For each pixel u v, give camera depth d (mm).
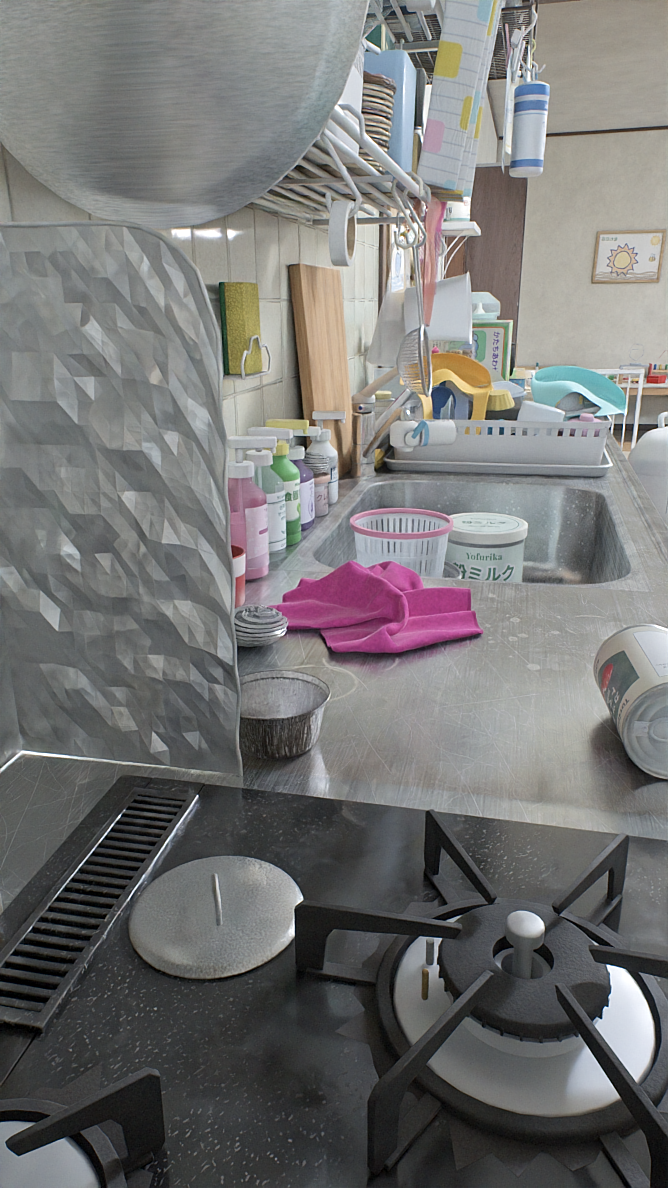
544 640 827
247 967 414
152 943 426
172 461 528
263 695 665
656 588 973
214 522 533
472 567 1220
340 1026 383
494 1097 345
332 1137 334
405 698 709
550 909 446
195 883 469
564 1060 360
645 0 3951
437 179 1109
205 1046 374
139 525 546
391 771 599
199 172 476
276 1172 321
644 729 577
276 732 597
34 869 501
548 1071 355
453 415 1760
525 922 378
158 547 544
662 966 368
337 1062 365
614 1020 379
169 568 551
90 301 508
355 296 1869
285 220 1313
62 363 522
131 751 606
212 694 580
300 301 1355
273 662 782
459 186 1148
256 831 522
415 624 854
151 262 491
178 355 504
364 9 441
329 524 1281
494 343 2183
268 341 1266
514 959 384
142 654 582
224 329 1033
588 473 1580
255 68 449
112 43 452
